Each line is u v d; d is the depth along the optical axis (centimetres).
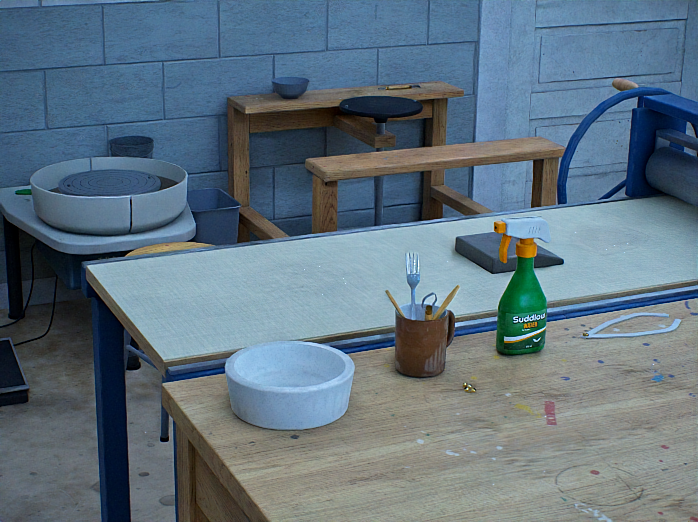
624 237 282.7
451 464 185.7
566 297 248.3
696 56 563.0
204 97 479.7
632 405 204.7
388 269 261.1
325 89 493.0
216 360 219.1
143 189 417.1
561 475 183.2
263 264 262.6
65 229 409.3
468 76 521.0
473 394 207.5
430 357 211.7
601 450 190.4
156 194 407.8
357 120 485.1
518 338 220.8
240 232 490.1
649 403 205.5
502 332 221.2
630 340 229.2
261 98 476.7
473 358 220.7
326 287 251.1
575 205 306.1
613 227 289.1
